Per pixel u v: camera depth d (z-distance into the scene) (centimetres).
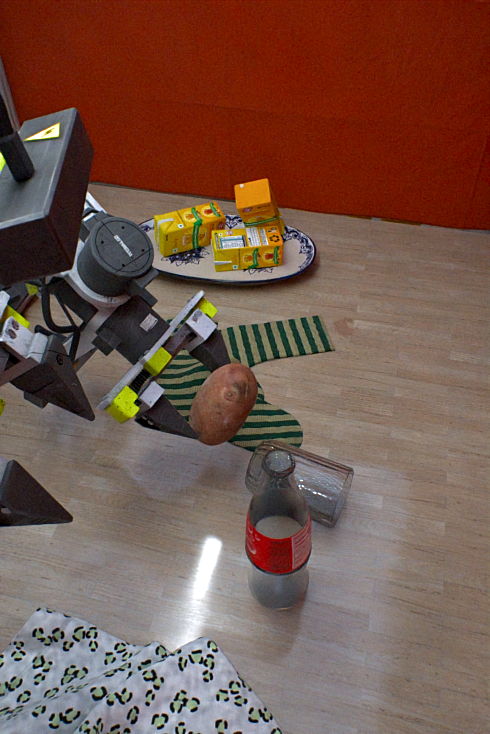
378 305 90.8
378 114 94.5
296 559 52.7
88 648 56.9
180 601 60.6
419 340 85.6
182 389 79.3
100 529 66.1
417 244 101.2
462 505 67.6
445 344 85.0
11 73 104.3
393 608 59.9
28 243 23.7
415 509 67.3
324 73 91.7
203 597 60.8
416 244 101.2
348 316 89.2
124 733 49.9
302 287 93.9
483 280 94.6
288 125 98.6
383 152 98.5
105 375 81.7
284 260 97.2
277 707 54.0
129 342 59.1
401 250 100.2
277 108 97.1
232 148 104.2
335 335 86.5
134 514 67.3
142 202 111.1
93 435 74.8
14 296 86.1
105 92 102.7
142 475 70.8
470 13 82.1
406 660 56.6
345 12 85.6
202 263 96.9
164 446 73.6
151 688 51.7
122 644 56.8
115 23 94.5
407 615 59.4
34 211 23.2
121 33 95.3
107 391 79.7
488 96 88.7
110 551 64.3
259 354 83.6
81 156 30.6
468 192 99.3
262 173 105.8
